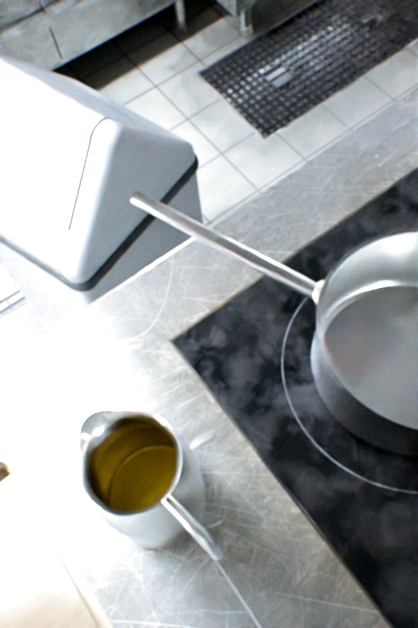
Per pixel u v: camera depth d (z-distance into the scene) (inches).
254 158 78.40
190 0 92.34
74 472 24.26
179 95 84.03
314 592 21.88
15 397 25.83
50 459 24.55
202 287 27.75
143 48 88.42
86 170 38.47
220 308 27.16
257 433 24.49
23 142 40.32
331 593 21.84
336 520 22.86
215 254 28.52
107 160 37.79
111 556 22.78
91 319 27.32
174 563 22.55
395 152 30.61
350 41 86.77
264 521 23.02
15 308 75.20
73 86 45.17
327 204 29.44
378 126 31.43
